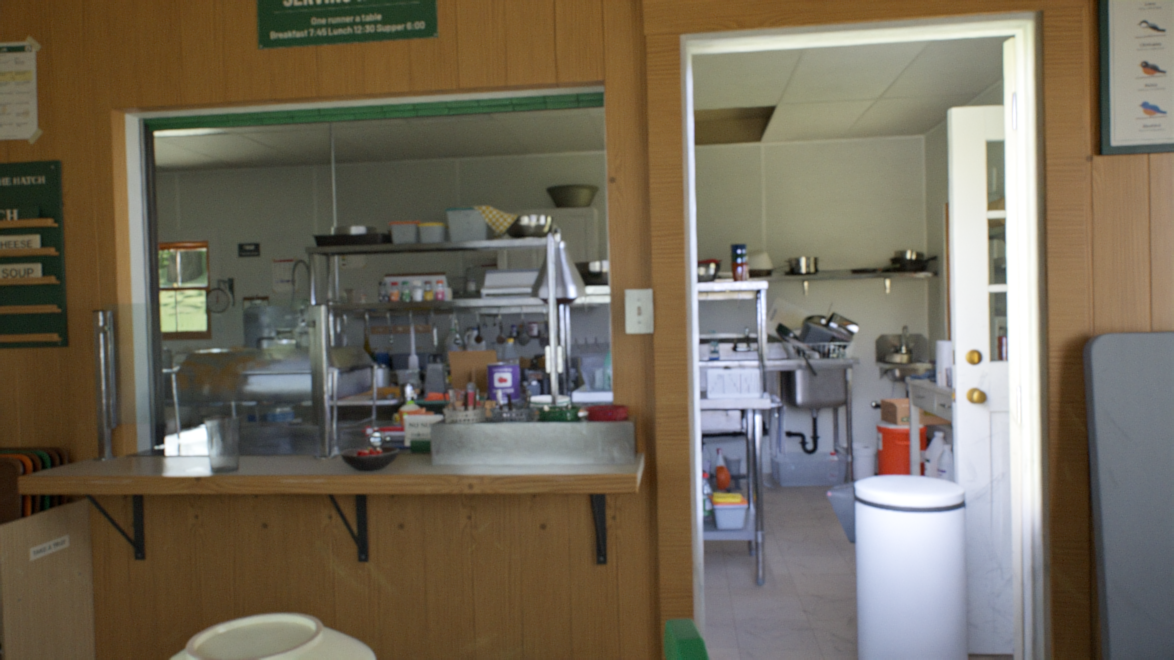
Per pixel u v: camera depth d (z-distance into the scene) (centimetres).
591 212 636.3
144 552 240.8
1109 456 201.7
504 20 225.7
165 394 443.7
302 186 695.8
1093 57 208.7
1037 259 211.7
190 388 269.4
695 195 658.7
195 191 706.9
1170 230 207.6
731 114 636.6
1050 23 208.2
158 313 257.9
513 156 674.3
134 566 241.9
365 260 691.1
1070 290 209.1
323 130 568.7
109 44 239.1
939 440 482.5
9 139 243.3
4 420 245.6
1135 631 197.9
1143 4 206.5
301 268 697.6
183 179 707.9
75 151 241.0
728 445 660.3
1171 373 201.6
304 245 696.9
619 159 223.0
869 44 413.6
